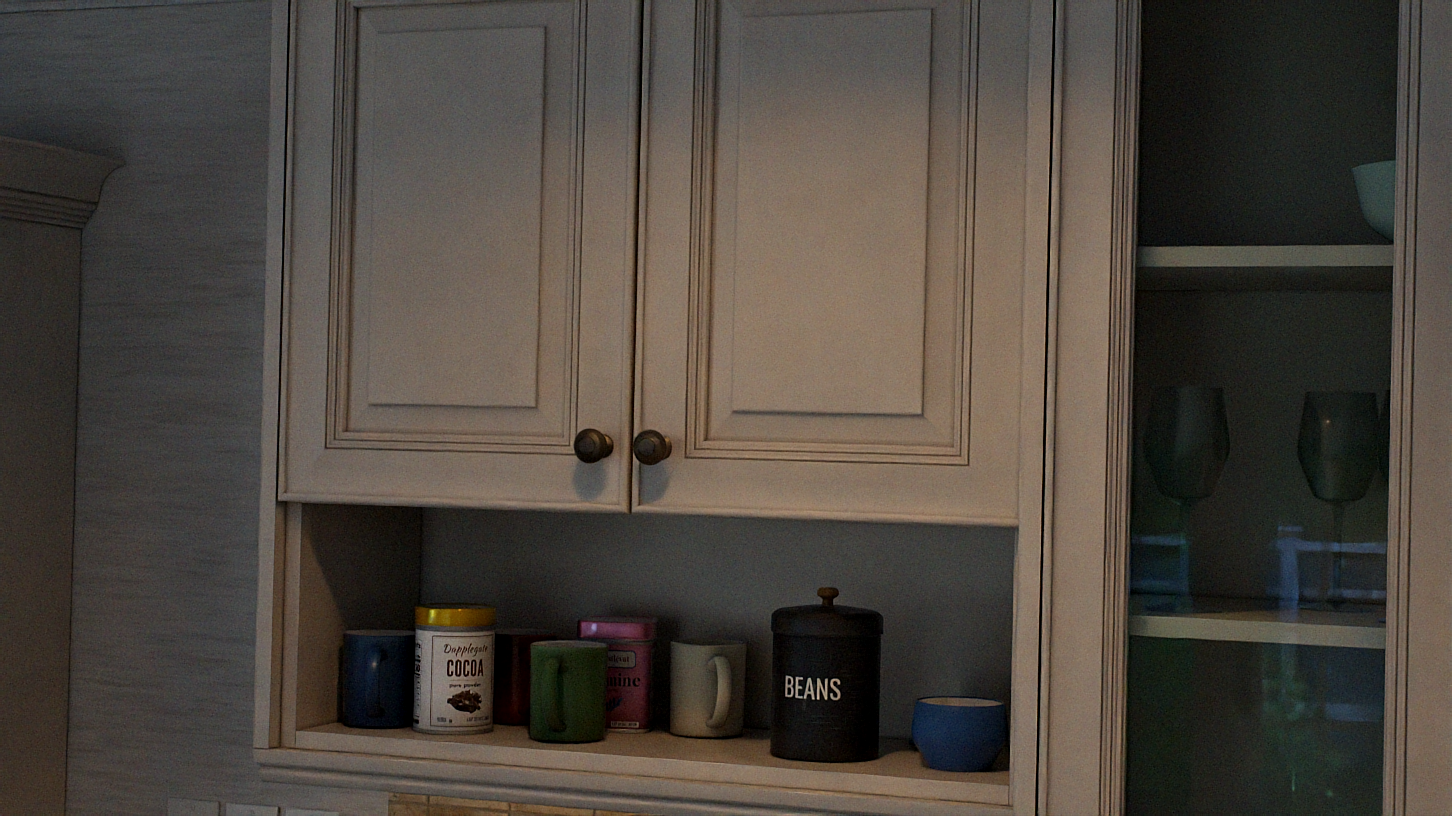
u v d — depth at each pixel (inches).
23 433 105.40
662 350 86.14
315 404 91.22
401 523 100.01
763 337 84.59
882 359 82.97
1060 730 78.58
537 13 88.43
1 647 104.23
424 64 89.76
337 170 91.07
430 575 101.54
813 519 83.74
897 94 82.97
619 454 86.59
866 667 87.07
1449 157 74.50
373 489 90.28
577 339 87.18
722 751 88.89
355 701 93.33
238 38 106.42
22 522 105.45
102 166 107.64
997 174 81.70
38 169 104.24
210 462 106.50
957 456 82.04
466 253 88.96
